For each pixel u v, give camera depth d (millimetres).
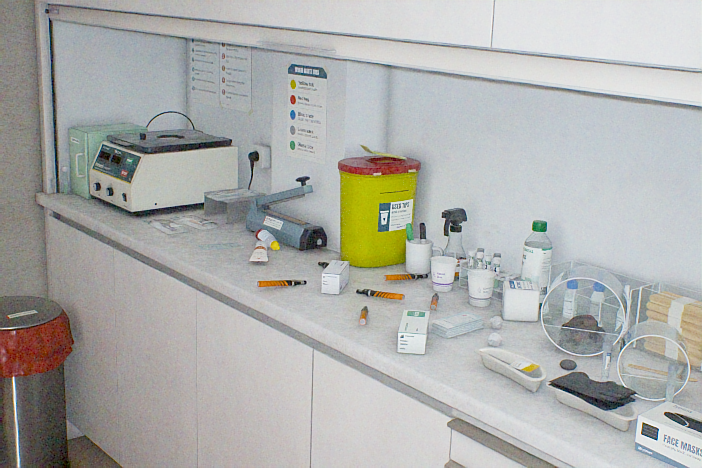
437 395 2044
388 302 2535
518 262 2643
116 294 3275
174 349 3002
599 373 2117
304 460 2523
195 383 2927
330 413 2405
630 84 1648
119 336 3301
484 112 2666
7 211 3585
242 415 2737
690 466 1693
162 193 3351
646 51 1582
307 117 3016
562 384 1931
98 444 3568
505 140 2621
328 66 2903
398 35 2032
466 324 2333
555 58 1763
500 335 2261
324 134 2961
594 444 1789
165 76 3820
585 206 2444
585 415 1908
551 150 2504
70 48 3554
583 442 1795
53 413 3451
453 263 2613
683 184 2222
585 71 1716
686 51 1527
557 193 2508
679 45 1535
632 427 1863
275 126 3157
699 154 2181
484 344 2264
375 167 2750
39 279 3721
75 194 3627
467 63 1932
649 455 1751
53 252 3656
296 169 3099
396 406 2202
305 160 3055
